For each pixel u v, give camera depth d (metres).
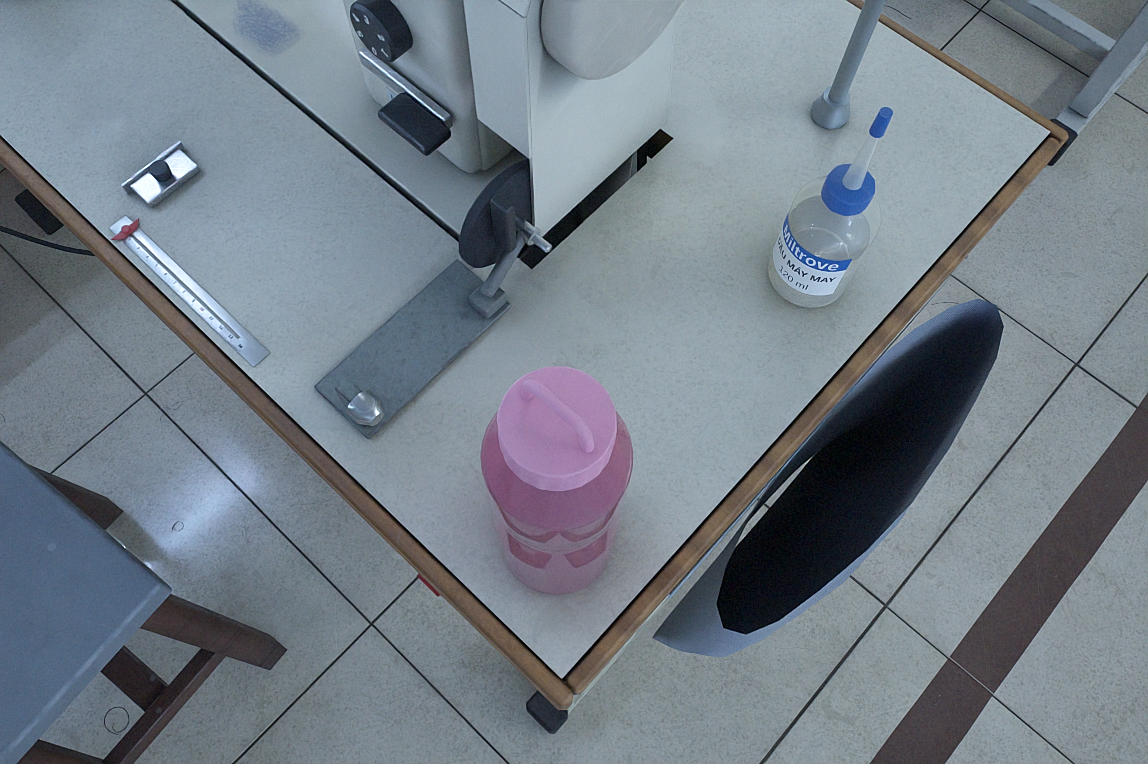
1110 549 1.332
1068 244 1.526
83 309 1.476
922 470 0.759
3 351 1.448
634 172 0.903
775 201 0.668
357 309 0.634
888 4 1.721
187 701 1.250
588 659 0.546
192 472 1.373
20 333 1.460
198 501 1.356
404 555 0.575
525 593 0.561
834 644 1.281
